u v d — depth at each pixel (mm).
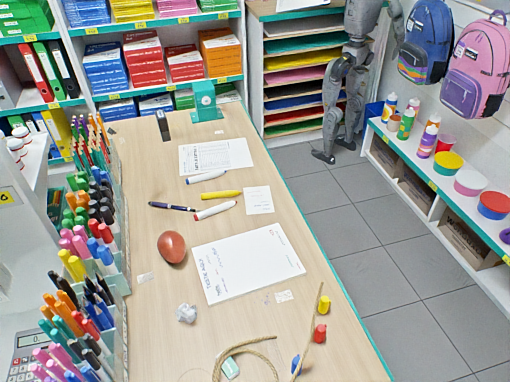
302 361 567
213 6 2036
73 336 535
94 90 2161
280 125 2608
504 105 1653
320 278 735
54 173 2445
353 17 1850
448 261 1835
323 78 2323
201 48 2373
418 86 2178
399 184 2195
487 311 1628
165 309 692
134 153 1074
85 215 733
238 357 621
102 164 844
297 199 2201
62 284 550
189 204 906
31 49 1928
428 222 1954
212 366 611
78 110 2573
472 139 1896
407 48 1880
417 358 1483
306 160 2487
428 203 2068
